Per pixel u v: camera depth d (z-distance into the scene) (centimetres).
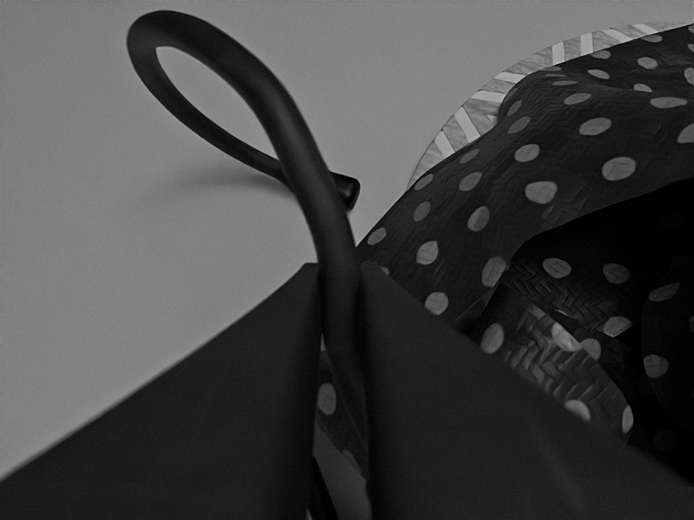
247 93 8.6
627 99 12.5
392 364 5.7
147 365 17.4
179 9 25.6
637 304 13.9
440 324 6.8
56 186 20.8
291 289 8.3
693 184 10.3
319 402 12.9
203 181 20.8
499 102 18.6
